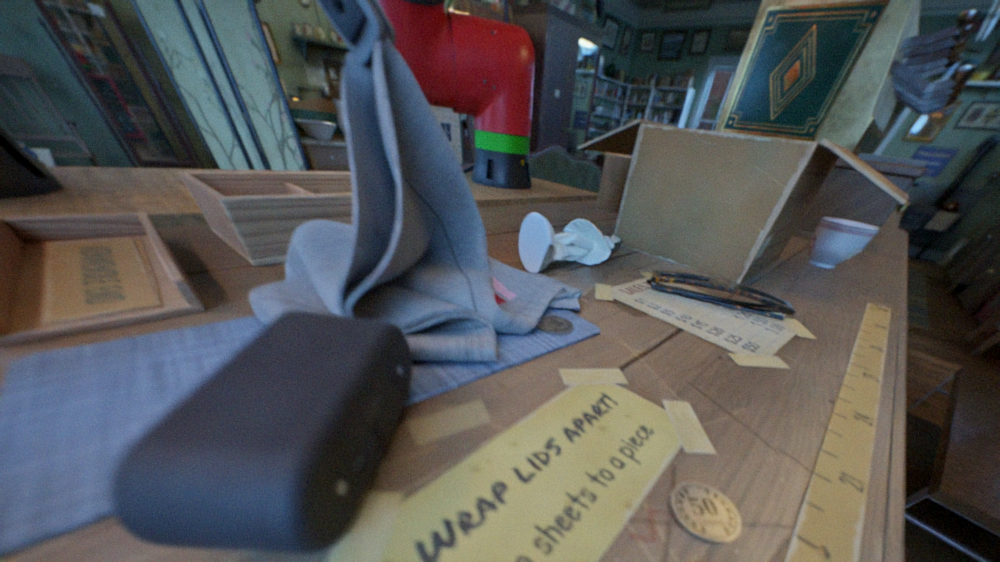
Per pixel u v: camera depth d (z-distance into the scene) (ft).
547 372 0.665
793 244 2.013
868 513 0.479
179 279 0.647
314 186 1.183
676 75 22.473
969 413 3.755
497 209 1.848
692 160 1.177
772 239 1.251
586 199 2.680
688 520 0.425
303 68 13.017
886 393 0.751
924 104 2.071
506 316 0.695
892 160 1.914
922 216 17.797
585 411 0.580
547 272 1.132
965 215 17.765
